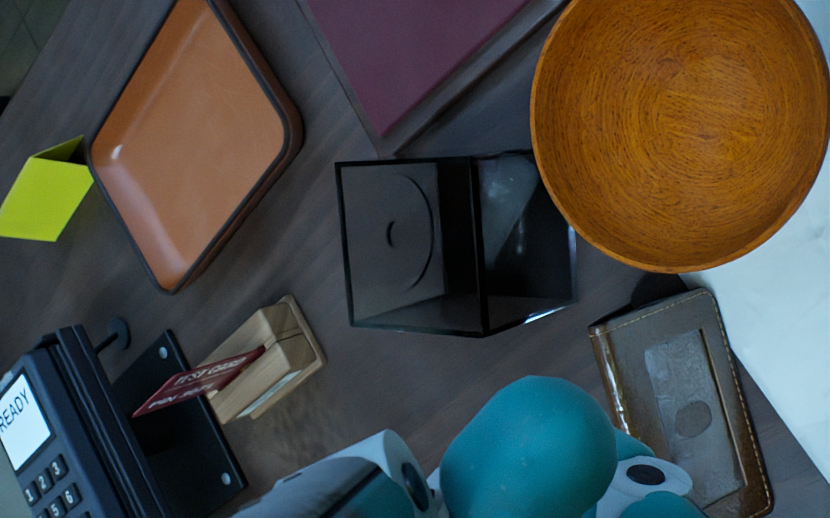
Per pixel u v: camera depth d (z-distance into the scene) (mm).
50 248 757
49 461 621
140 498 610
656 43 412
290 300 593
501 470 114
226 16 565
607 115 426
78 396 628
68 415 616
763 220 377
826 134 341
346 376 581
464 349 523
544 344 491
